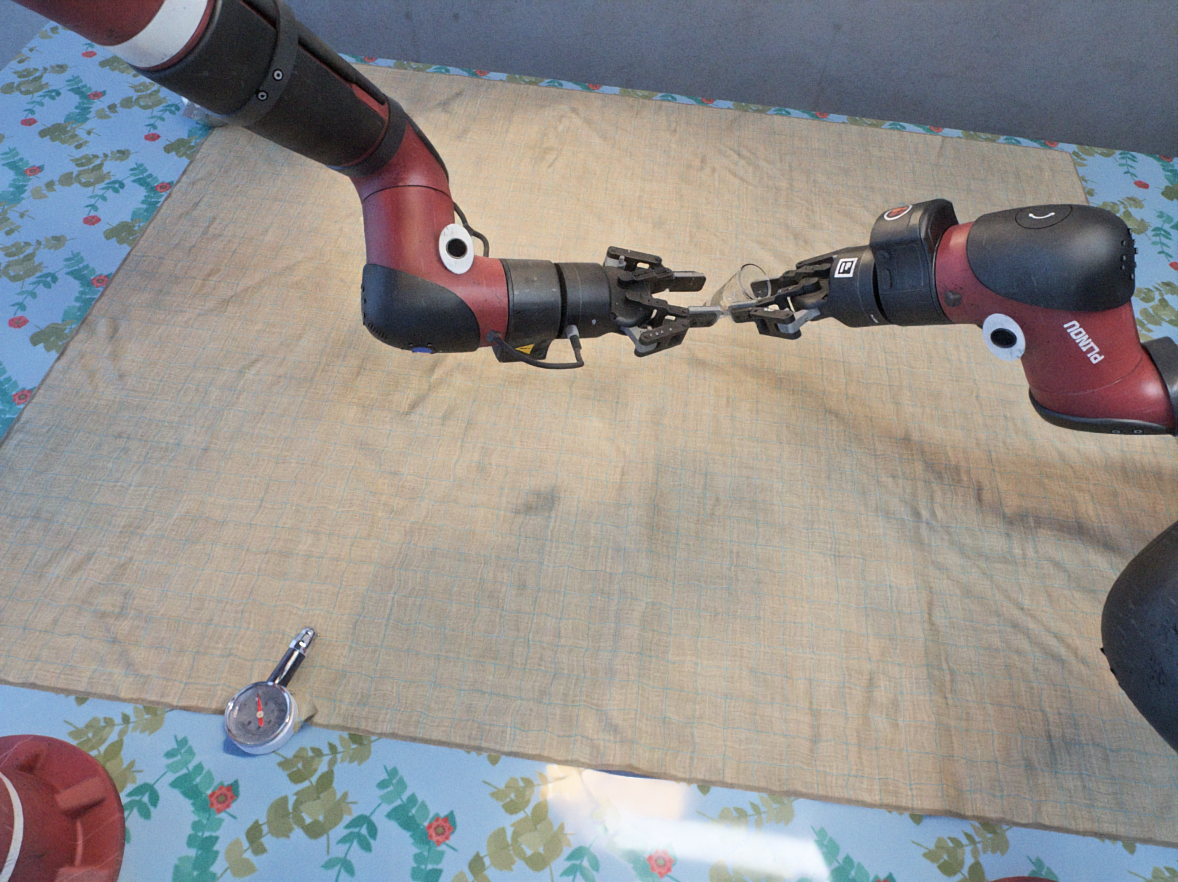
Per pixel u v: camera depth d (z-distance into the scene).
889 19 1.272
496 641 0.754
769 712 0.730
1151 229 1.164
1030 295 0.601
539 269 0.754
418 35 1.402
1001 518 0.864
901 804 0.692
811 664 0.759
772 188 1.164
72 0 0.445
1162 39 1.239
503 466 0.865
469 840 0.657
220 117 0.576
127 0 0.460
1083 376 0.630
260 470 0.844
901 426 0.927
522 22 1.358
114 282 0.985
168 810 0.657
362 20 1.394
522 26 1.364
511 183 1.135
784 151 1.217
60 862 0.605
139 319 0.953
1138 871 0.673
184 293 0.981
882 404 0.945
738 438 0.905
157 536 0.794
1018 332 0.631
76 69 1.234
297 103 0.585
